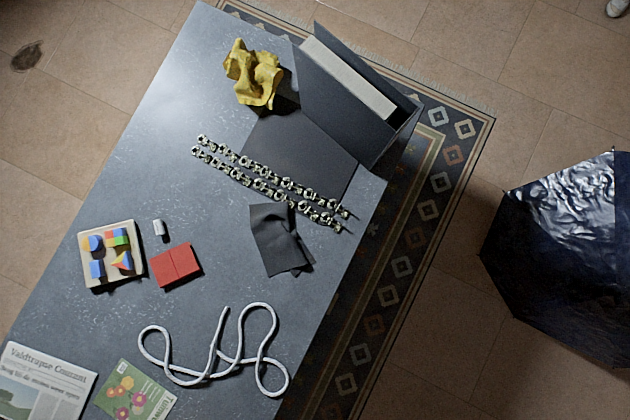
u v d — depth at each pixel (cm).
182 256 81.9
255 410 79.2
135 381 80.4
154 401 79.8
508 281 144.3
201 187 85.1
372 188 84.0
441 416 151.0
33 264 162.8
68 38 174.7
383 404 152.1
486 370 152.5
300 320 81.1
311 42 55.6
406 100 53.7
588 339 126.9
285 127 85.9
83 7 176.3
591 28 168.3
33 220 165.1
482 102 165.6
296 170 84.6
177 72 88.5
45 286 83.5
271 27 172.0
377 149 65.8
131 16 175.2
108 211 85.1
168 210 84.7
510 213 135.8
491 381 152.0
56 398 79.8
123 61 172.7
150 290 82.7
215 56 88.8
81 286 83.3
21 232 164.6
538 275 127.5
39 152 168.6
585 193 112.6
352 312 156.2
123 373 80.6
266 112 86.4
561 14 169.4
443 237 159.3
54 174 167.2
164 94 88.0
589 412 149.7
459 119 164.5
